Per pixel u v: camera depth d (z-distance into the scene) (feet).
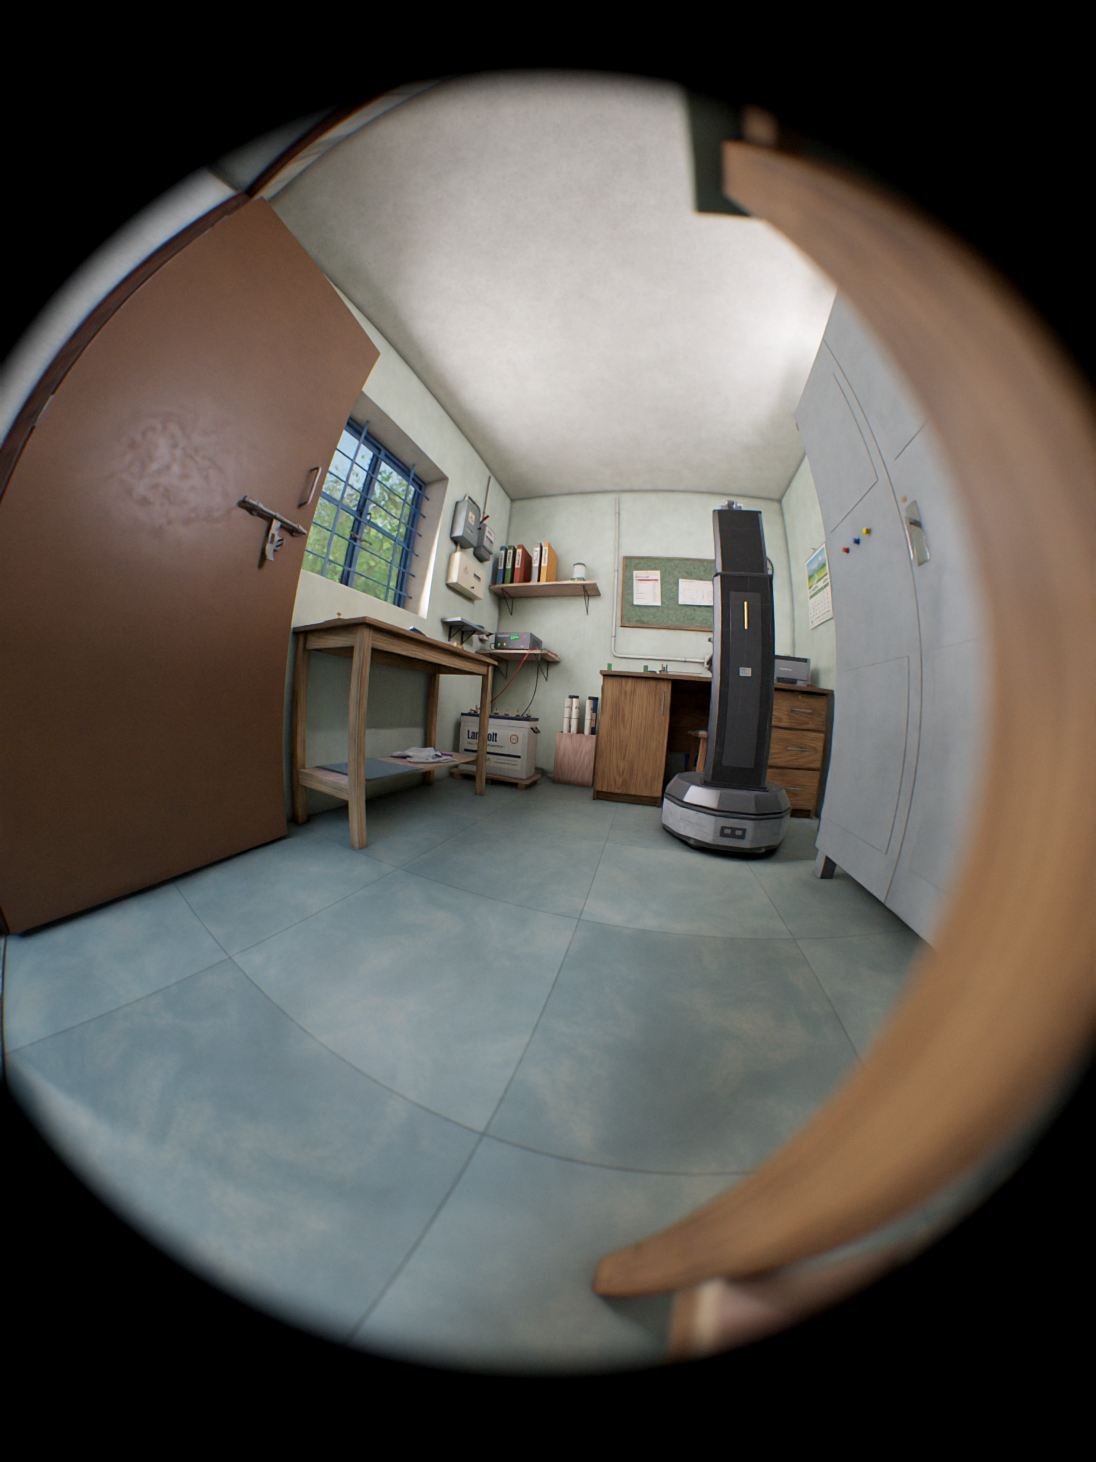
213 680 2.104
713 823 3.704
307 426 2.323
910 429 0.995
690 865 3.512
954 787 1.156
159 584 1.408
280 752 2.985
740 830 3.555
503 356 3.882
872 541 1.993
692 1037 1.227
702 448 5.755
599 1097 0.919
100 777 1.047
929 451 0.915
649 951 2.037
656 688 5.950
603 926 2.368
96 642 0.964
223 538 1.897
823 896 2.481
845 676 2.743
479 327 3.190
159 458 0.994
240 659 2.380
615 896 2.847
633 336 3.222
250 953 1.348
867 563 2.147
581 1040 1.274
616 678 6.163
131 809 1.297
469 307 2.749
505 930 2.249
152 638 1.447
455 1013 1.395
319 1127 0.531
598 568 8.371
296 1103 0.593
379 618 4.941
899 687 1.845
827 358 1.528
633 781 6.100
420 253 1.581
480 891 2.788
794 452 4.881
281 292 0.964
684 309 2.451
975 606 0.935
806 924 2.092
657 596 7.908
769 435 4.689
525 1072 1.060
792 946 1.852
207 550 1.773
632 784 6.106
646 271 1.910
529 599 8.951
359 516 4.810
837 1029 0.975
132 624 1.246
